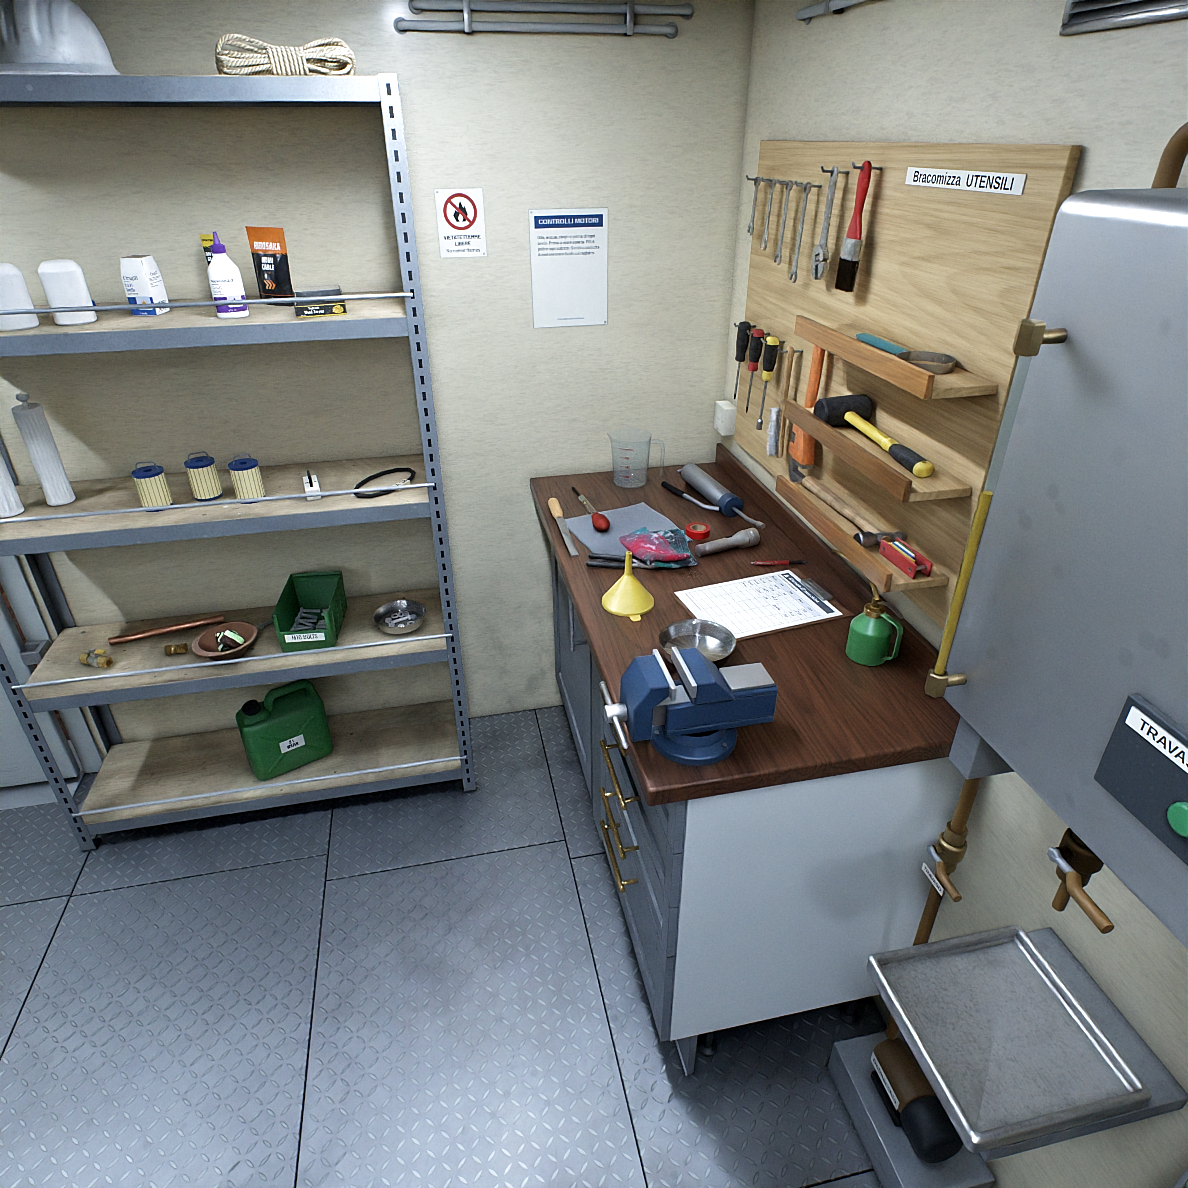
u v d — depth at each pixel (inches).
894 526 59.73
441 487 76.78
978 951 46.93
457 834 91.17
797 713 54.77
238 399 82.38
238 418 83.32
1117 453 26.68
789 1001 65.25
